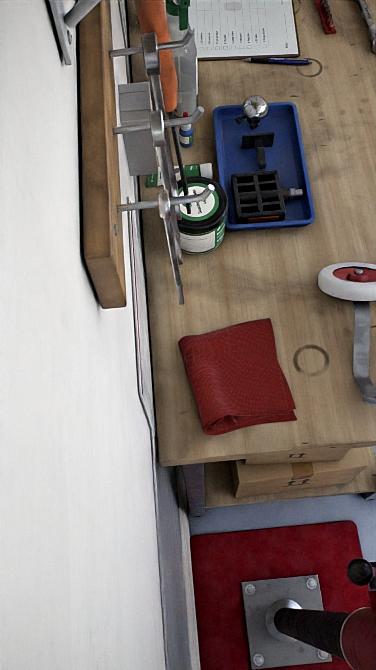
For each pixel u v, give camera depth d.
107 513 0.371
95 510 0.329
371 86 1.171
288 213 1.050
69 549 0.255
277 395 0.911
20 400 0.202
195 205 0.965
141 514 0.590
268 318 0.970
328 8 1.229
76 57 0.428
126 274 0.681
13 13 0.245
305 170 1.063
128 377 0.590
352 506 1.716
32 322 0.228
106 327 0.453
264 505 1.724
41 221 0.261
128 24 1.263
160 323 0.974
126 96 0.834
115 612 0.365
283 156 1.102
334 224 1.043
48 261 0.268
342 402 0.911
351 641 0.697
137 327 0.720
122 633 0.386
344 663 1.545
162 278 1.009
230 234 1.041
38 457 0.218
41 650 0.199
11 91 0.230
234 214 1.053
